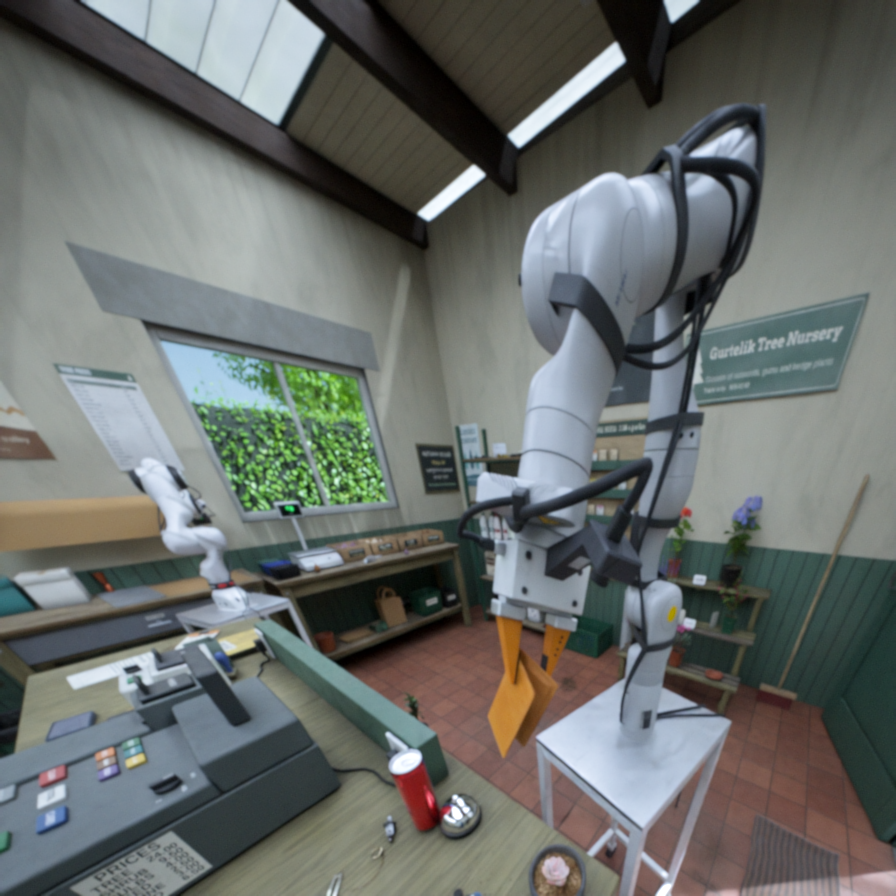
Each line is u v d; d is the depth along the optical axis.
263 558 2.563
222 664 1.026
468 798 0.601
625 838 1.411
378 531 3.210
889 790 1.600
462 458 3.135
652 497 0.463
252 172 1.999
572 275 0.220
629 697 0.717
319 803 0.650
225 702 0.533
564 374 0.241
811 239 1.616
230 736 0.535
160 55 1.622
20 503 1.648
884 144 1.400
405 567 3.045
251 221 2.049
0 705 1.827
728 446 2.166
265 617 2.243
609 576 0.212
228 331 2.099
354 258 2.490
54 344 1.660
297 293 2.300
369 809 0.638
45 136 1.506
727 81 1.564
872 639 1.968
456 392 3.271
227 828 0.534
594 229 0.207
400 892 0.511
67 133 1.542
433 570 3.805
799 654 2.453
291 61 1.691
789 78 1.465
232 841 0.545
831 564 2.053
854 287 1.603
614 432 2.532
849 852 1.574
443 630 3.834
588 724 0.818
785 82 1.475
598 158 1.940
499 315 2.686
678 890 1.440
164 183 1.777
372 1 1.467
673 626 0.622
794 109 1.491
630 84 1.745
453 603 3.730
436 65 1.709
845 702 2.144
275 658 1.165
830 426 1.852
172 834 0.479
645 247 0.259
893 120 1.366
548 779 0.854
